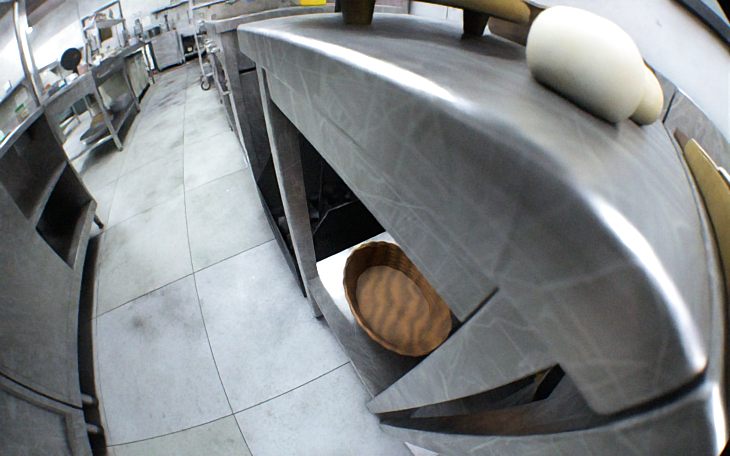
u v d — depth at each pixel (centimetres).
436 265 12.0
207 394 67.0
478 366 10.7
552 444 6.5
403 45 9.6
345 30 12.8
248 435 60.0
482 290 9.6
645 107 7.5
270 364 76.2
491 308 8.8
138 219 117.0
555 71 6.6
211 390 68.1
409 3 75.4
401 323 56.4
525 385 44.8
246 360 76.4
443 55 8.7
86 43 114.0
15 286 32.1
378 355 52.0
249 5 67.3
